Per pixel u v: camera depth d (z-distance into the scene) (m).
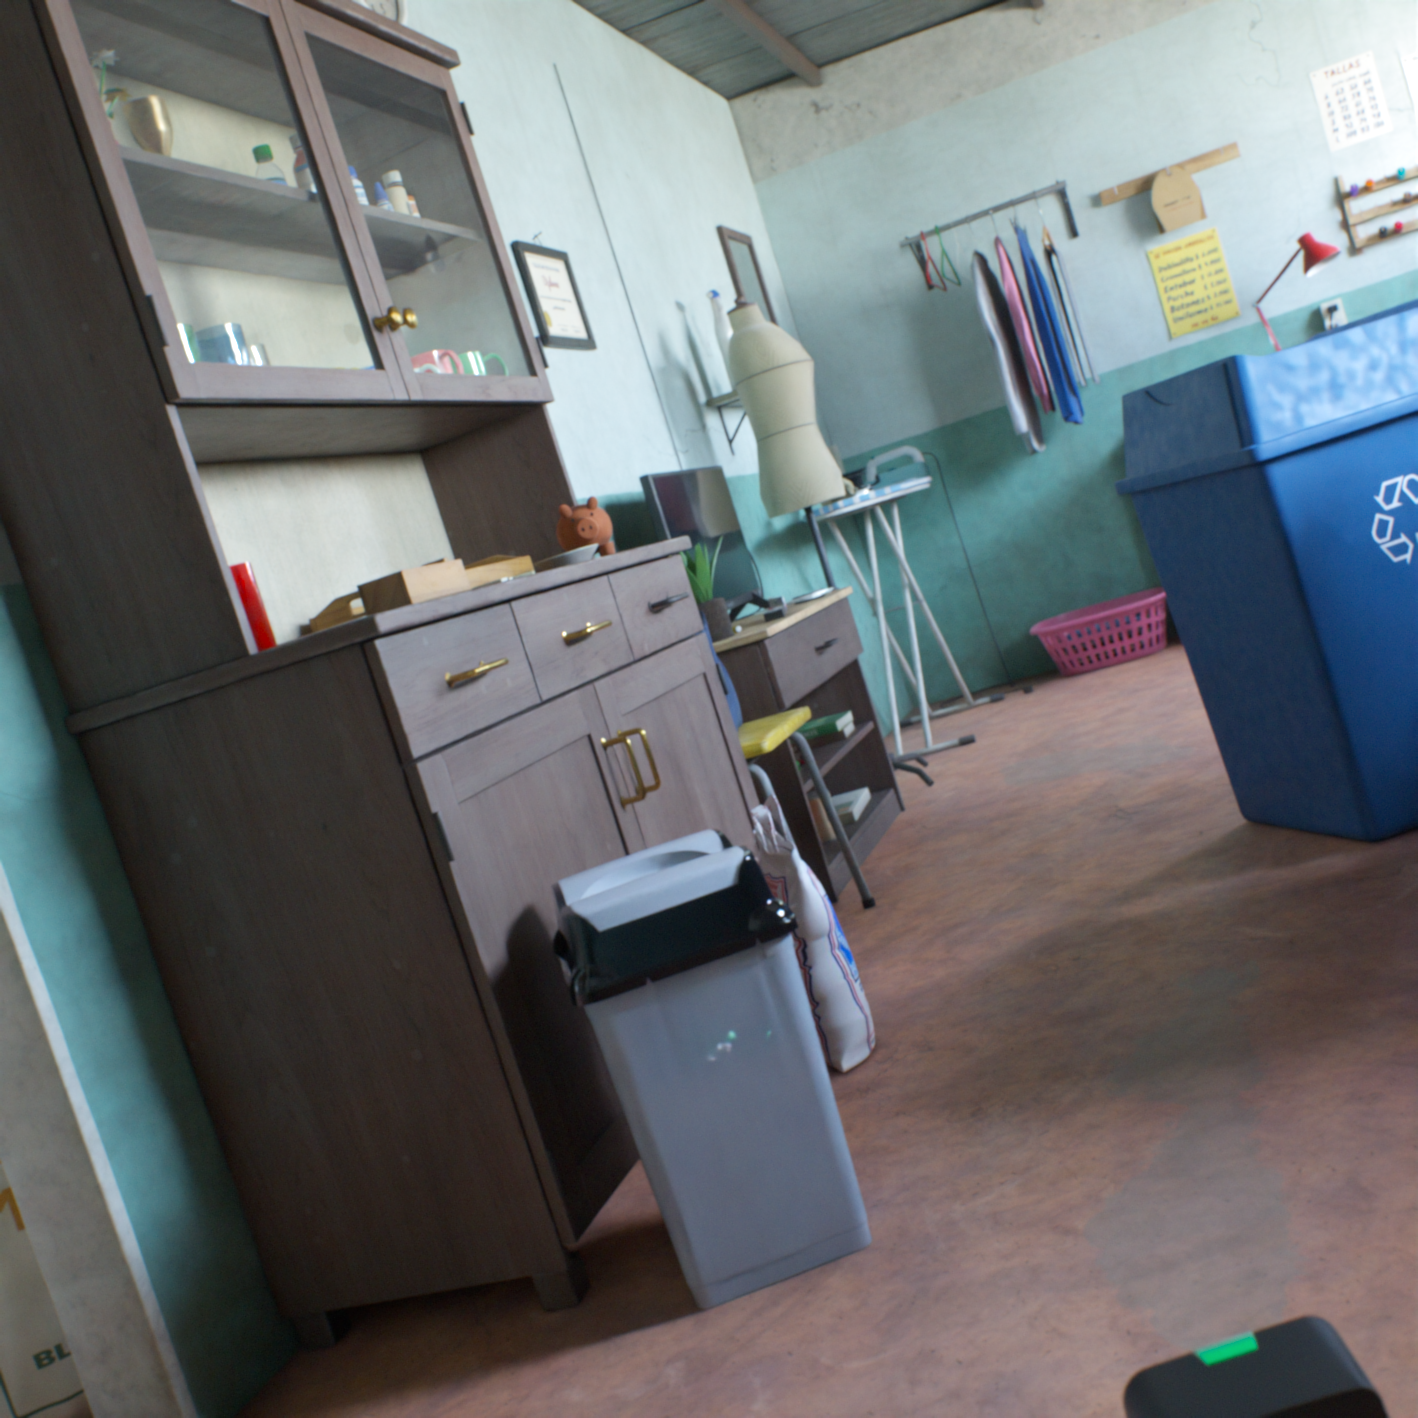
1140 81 5.927
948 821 4.117
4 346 1.948
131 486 1.932
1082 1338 1.538
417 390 2.477
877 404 6.388
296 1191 2.036
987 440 6.296
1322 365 2.728
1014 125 6.073
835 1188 1.856
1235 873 2.880
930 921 3.206
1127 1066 2.160
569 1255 1.957
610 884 2.000
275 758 1.939
